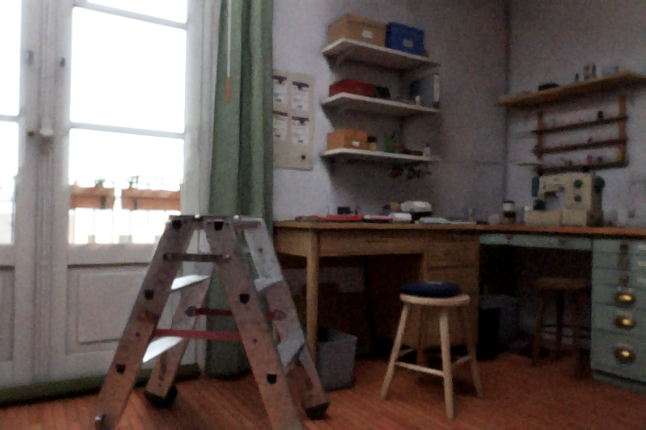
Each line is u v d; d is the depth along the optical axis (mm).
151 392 1972
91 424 1587
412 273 2529
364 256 2893
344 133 2598
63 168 2138
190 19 2418
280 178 2664
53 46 2102
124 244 2267
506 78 3591
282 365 1522
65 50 2140
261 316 1511
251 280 1523
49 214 2097
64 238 2141
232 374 2278
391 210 2783
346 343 2222
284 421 1498
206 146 2458
